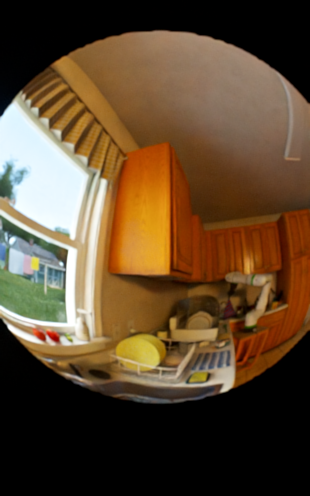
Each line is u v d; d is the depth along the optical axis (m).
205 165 1.465
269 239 1.972
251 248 2.039
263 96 0.623
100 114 0.781
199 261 1.690
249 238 2.104
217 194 1.921
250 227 2.155
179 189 0.938
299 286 1.244
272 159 1.228
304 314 0.902
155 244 0.723
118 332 0.679
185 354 0.693
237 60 0.367
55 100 0.372
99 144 0.701
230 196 1.943
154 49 0.424
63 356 0.280
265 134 0.977
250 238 2.098
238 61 0.374
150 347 0.518
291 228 1.623
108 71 0.584
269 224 2.048
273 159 1.224
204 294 2.313
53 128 0.413
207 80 0.659
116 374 0.364
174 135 1.160
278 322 1.164
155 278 1.169
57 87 0.347
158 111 0.951
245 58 0.280
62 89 0.362
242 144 1.153
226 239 2.229
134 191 0.881
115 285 0.788
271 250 1.900
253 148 1.165
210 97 0.793
